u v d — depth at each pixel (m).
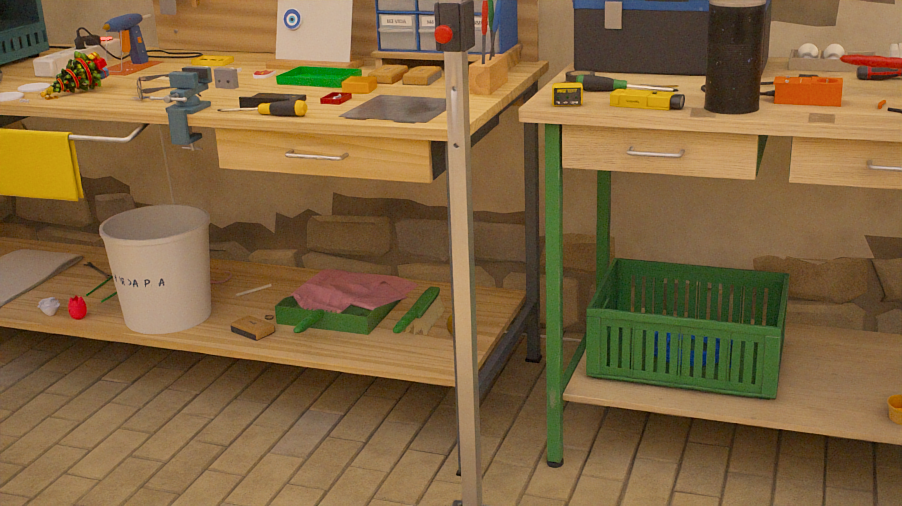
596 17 2.297
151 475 2.383
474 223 2.937
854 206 2.594
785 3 2.496
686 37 2.252
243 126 2.160
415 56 2.473
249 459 2.424
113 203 3.312
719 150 1.992
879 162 1.909
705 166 2.011
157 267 2.533
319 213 3.094
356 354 2.471
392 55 2.490
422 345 2.503
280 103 2.141
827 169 1.942
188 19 2.813
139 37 2.662
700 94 2.124
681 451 2.403
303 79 2.396
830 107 1.997
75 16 3.113
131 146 3.213
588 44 2.323
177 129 2.199
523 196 2.859
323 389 2.725
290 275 2.925
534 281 2.733
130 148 3.217
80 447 2.505
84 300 2.813
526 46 2.549
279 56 2.607
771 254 2.701
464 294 1.976
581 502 2.230
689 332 2.243
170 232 2.748
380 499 2.272
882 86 2.136
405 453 2.429
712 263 2.760
